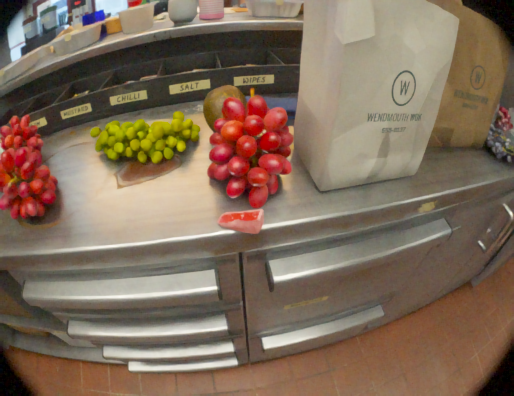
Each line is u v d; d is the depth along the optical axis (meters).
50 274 0.310
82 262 0.299
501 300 0.995
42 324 0.536
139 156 0.391
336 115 0.282
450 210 0.409
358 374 0.891
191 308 0.426
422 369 0.847
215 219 0.327
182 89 0.535
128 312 0.408
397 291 0.640
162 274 0.349
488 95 0.371
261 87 0.570
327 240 0.368
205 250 0.324
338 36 0.233
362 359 0.941
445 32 0.222
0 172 0.258
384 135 0.312
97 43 0.572
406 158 0.354
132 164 0.405
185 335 0.435
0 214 0.318
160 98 0.537
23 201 0.293
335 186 0.358
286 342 0.605
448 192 0.366
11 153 0.281
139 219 0.324
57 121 0.495
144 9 0.565
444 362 0.841
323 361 0.953
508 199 0.485
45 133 0.502
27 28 1.640
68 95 0.554
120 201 0.347
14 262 0.274
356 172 0.348
